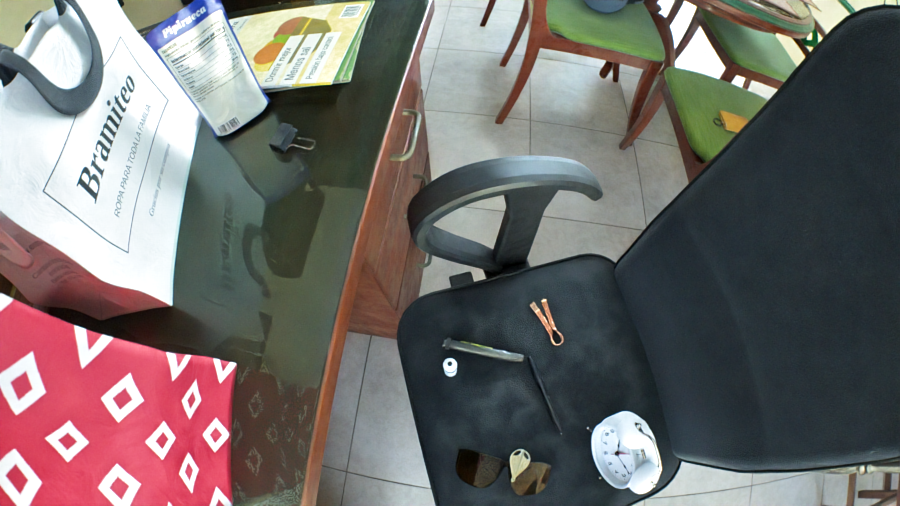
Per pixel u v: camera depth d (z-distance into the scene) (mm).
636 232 1177
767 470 308
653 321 543
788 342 303
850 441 202
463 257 602
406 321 637
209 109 360
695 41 1686
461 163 1315
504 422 546
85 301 278
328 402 303
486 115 1412
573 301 621
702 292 432
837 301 244
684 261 455
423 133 791
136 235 291
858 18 159
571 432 533
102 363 150
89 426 136
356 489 887
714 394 405
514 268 731
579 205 1227
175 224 357
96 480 127
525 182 435
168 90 359
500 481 505
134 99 302
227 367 283
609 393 552
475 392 566
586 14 984
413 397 585
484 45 1613
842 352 233
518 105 1431
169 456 188
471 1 1807
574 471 503
